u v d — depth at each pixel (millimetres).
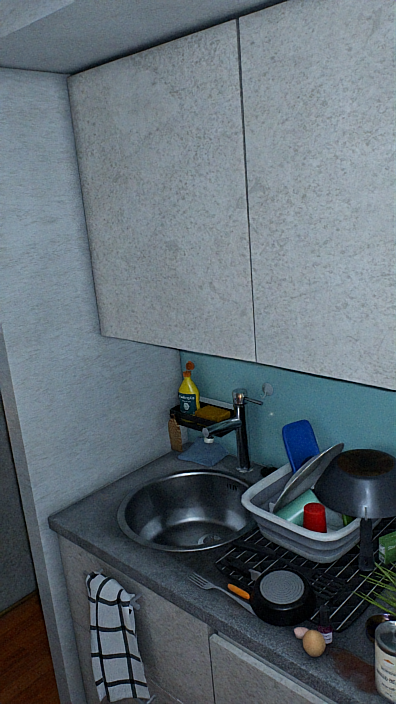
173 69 1243
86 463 1709
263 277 1220
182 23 1139
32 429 1553
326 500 1357
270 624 1157
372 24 927
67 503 1674
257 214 1189
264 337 1261
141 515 1725
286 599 1163
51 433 1601
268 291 1220
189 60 1207
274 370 1686
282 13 1034
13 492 2500
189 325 1417
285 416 1702
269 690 1164
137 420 1845
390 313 1034
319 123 1038
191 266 1360
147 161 1370
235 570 1309
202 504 1821
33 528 1635
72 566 1638
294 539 1316
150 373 1863
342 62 978
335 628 1125
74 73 1499
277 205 1148
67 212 1551
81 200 1580
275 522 1318
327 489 1368
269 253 1193
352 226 1043
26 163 1443
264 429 1774
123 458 1820
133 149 1392
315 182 1074
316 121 1041
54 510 1642
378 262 1025
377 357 1075
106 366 1721
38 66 1390
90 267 1631
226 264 1283
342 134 1012
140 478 1801
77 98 1485
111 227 1525
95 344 1679
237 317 1302
